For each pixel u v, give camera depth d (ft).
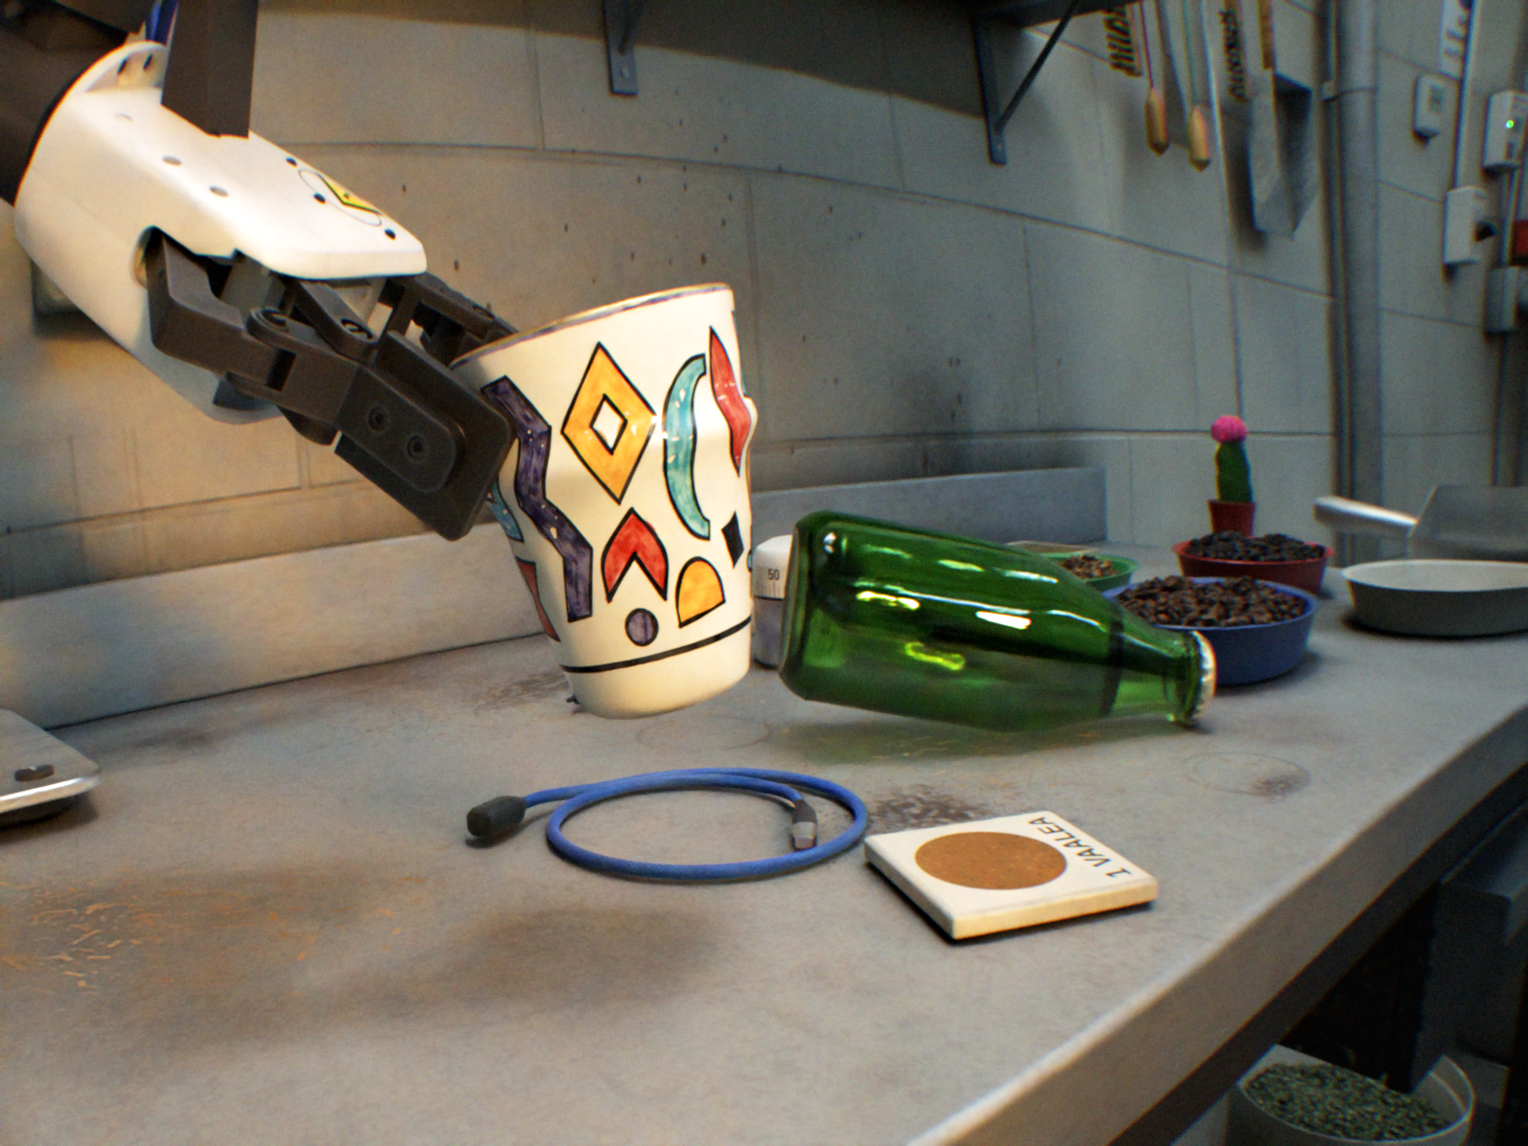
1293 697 1.721
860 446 3.408
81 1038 1.046
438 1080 0.934
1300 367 4.970
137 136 1.053
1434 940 1.705
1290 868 1.079
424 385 1.014
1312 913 1.092
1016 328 3.717
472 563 2.762
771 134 3.122
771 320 3.194
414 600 2.707
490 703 2.206
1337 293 5.186
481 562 2.773
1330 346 5.171
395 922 1.254
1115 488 4.109
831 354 3.314
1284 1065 4.474
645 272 2.982
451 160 2.693
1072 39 3.777
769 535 3.167
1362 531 2.756
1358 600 2.205
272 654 2.568
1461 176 5.946
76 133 1.060
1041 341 3.794
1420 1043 1.745
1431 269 5.943
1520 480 7.280
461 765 1.818
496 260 2.783
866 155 3.302
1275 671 1.831
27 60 1.143
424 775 1.785
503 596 2.811
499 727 2.025
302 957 1.184
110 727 2.331
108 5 1.144
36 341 2.322
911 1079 0.846
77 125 1.062
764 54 3.080
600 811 1.543
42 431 2.356
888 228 3.375
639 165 2.933
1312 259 4.987
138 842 1.596
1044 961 0.990
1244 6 4.456
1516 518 2.506
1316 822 1.186
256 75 2.447
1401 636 2.104
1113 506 4.112
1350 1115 3.975
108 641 2.398
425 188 2.673
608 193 2.901
